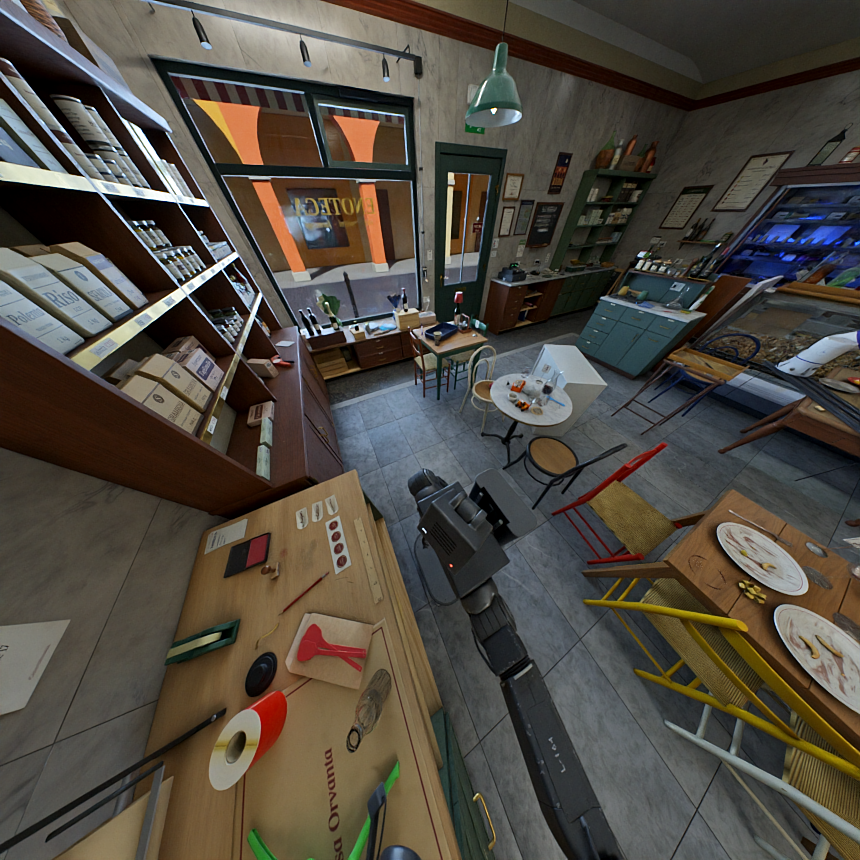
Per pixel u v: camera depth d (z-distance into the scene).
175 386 0.654
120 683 0.468
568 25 2.053
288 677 0.536
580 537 1.531
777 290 2.158
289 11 1.435
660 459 1.995
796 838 0.771
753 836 0.777
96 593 0.486
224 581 0.681
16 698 0.351
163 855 0.382
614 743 0.930
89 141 0.737
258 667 0.533
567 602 1.277
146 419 0.521
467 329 2.355
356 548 0.744
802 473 1.862
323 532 0.783
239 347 1.121
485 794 0.853
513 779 0.875
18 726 0.346
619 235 4.083
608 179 3.370
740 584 0.744
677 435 2.203
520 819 0.815
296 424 1.191
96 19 1.204
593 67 2.331
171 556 0.663
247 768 0.393
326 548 0.745
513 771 0.888
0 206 0.564
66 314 0.448
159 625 0.571
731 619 0.626
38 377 0.391
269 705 0.469
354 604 0.636
